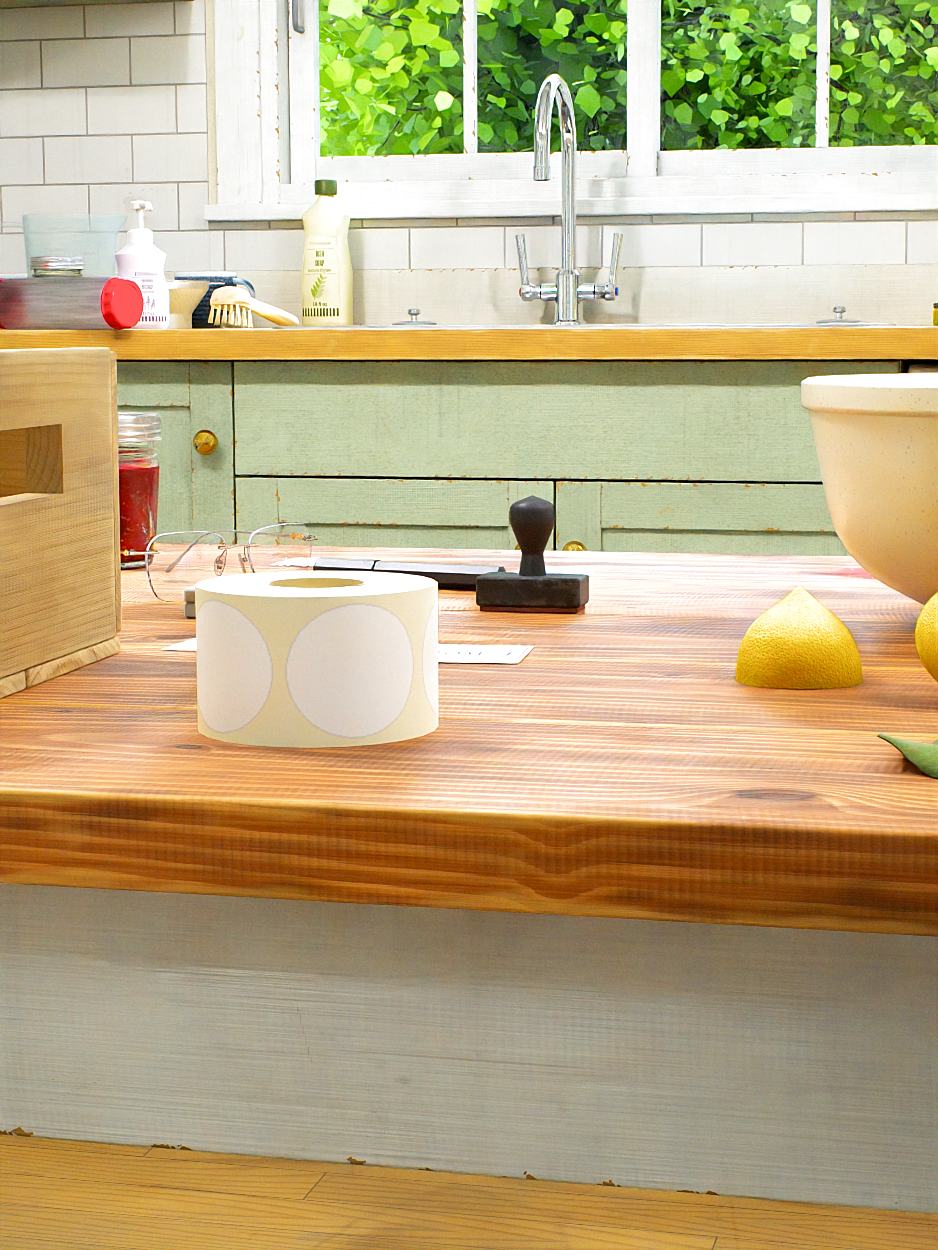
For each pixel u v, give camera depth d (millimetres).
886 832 754
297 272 3717
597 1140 857
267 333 3110
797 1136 839
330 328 3161
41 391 1059
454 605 1363
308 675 903
